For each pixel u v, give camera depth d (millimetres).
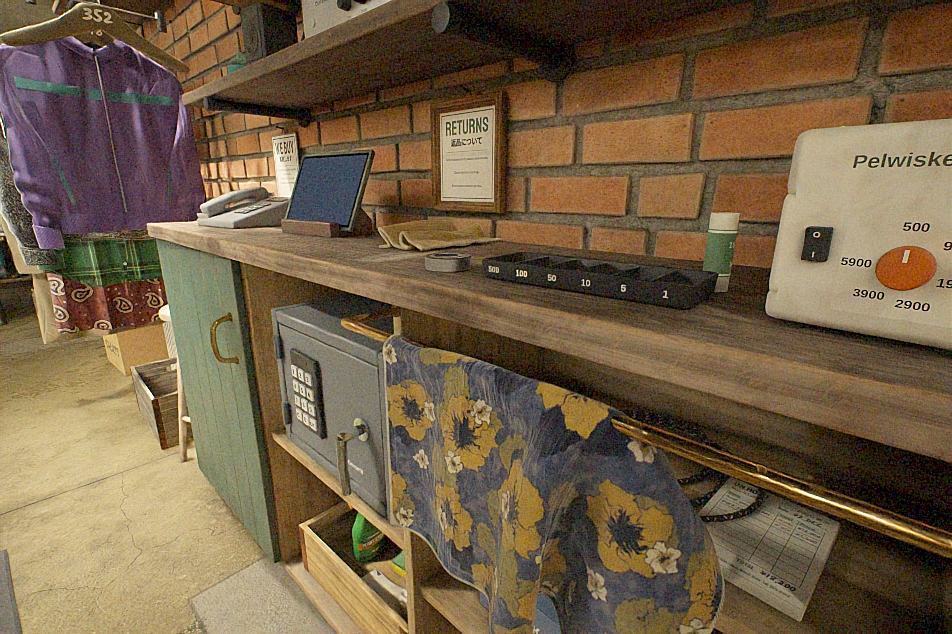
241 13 1051
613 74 678
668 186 655
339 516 1138
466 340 678
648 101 649
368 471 774
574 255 684
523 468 338
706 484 536
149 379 2085
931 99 460
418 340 608
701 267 582
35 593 1152
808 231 297
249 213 1142
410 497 494
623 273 436
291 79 931
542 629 583
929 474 506
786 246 315
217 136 1785
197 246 989
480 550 408
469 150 880
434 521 470
